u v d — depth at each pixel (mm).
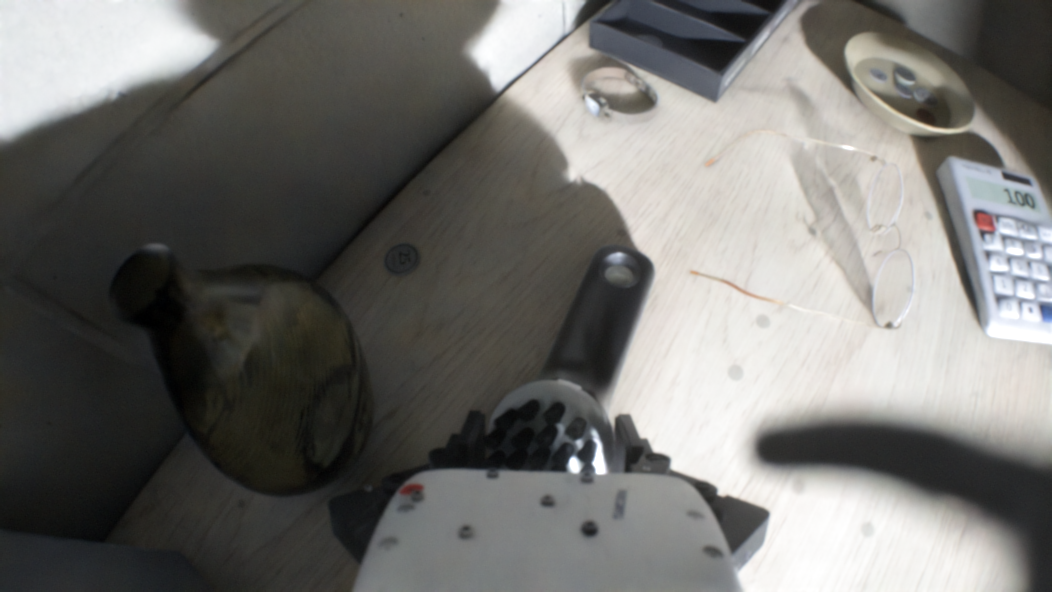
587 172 338
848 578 213
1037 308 249
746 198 319
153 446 266
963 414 241
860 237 299
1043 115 343
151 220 202
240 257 262
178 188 207
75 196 164
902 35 397
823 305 281
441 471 164
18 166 137
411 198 341
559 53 399
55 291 174
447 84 330
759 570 222
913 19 615
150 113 176
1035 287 254
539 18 370
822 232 303
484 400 275
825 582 214
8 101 123
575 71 387
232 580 239
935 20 590
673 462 251
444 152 358
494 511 133
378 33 256
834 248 297
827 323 276
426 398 278
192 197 216
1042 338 245
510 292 303
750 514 157
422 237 326
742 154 336
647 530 123
